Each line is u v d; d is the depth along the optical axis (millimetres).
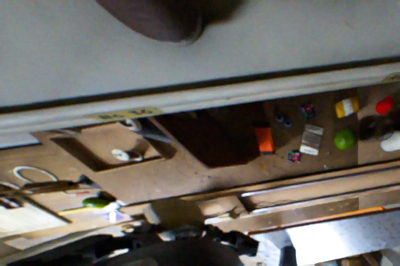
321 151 467
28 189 414
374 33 125
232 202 485
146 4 79
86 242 103
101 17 100
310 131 422
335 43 125
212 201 495
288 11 110
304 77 127
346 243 791
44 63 108
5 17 94
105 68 114
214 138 309
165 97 121
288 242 710
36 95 117
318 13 113
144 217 493
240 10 107
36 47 103
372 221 711
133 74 118
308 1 109
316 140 440
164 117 192
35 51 104
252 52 120
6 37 99
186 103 132
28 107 120
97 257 111
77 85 117
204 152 236
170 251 78
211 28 110
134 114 136
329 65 133
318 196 551
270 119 392
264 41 118
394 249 1850
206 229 200
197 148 224
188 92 122
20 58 105
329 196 560
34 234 719
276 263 804
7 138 455
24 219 651
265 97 146
